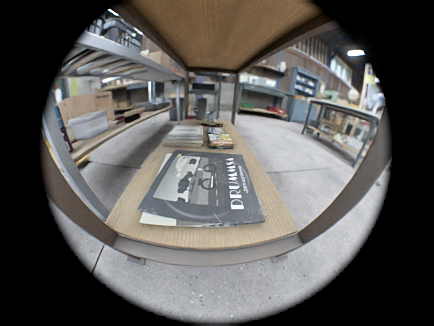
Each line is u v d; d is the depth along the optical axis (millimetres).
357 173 91
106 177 501
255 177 377
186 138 562
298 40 194
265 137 1384
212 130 759
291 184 603
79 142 301
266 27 217
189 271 214
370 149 70
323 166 803
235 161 429
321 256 196
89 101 891
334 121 3241
